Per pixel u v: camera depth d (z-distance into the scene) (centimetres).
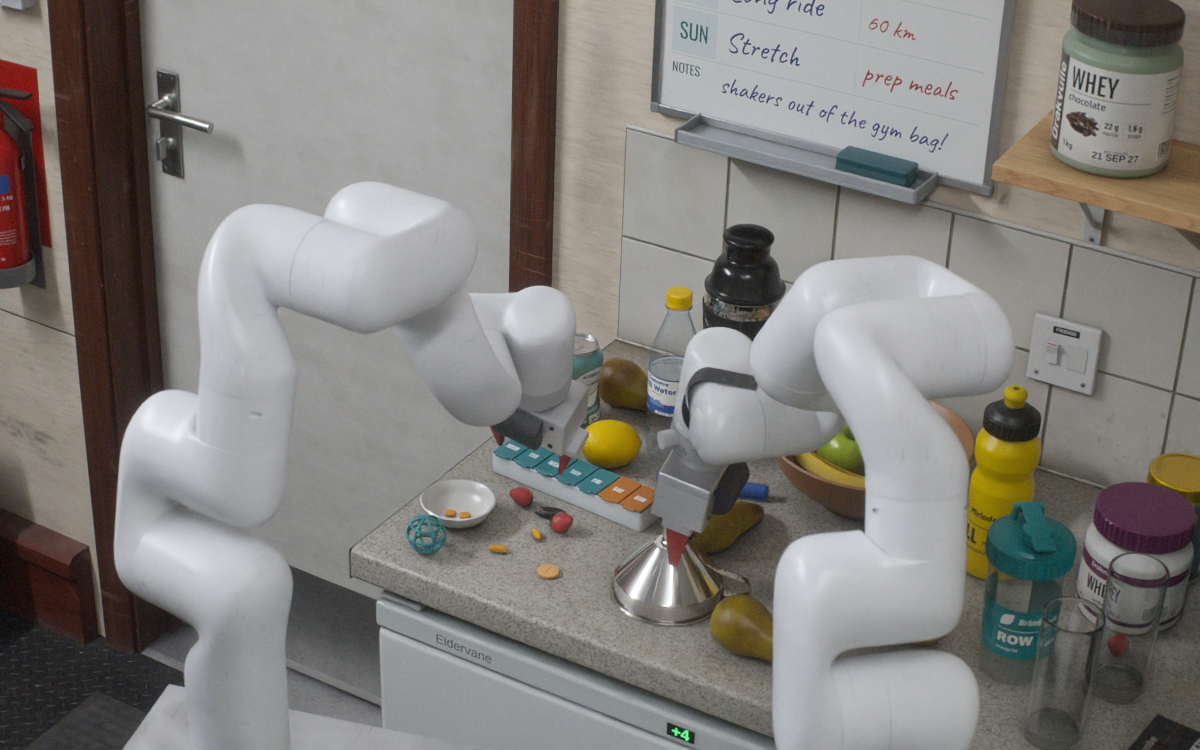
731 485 217.7
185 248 337.4
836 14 247.3
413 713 245.1
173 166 330.6
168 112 319.4
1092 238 242.0
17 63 325.4
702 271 272.6
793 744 170.1
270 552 185.4
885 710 169.6
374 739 211.0
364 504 339.5
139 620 366.6
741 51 256.1
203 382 179.1
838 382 167.9
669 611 226.0
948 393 172.8
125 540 187.4
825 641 167.1
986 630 218.0
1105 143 219.4
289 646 363.6
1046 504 250.7
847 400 167.4
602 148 274.0
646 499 243.3
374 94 304.1
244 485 180.2
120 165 329.7
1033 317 250.1
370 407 329.9
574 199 279.7
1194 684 219.5
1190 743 208.6
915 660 172.7
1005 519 216.0
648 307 279.5
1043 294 248.2
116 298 337.8
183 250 337.8
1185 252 237.4
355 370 328.4
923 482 166.1
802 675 167.9
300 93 311.4
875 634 168.4
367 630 351.2
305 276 177.2
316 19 304.1
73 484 360.2
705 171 266.2
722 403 202.6
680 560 227.3
